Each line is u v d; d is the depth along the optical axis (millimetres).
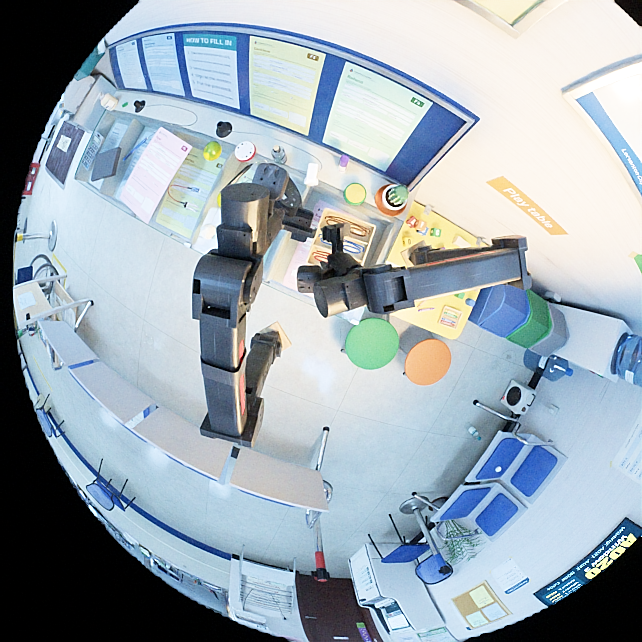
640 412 918
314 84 498
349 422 1749
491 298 1216
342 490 1811
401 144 618
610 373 1014
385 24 300
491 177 681
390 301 388
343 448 1764
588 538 595
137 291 1329
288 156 707
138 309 1340
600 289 953
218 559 1392
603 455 1029
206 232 647
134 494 1303
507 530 1302
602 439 1119
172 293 1402
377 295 390
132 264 1301
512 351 1992
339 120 598
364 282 432
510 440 1565
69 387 1075
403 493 1948
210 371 265
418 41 321
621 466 821
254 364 492
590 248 701
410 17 268
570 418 1497
